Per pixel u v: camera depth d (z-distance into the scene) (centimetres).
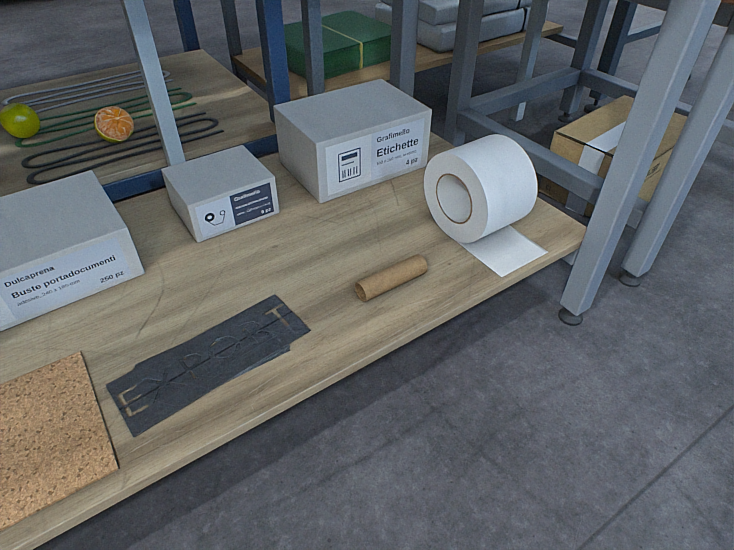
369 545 65.7
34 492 52.6
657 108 65.3
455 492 70.8
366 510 69.0
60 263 68.9
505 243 83.0
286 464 73.8
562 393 82.7
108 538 66.4
